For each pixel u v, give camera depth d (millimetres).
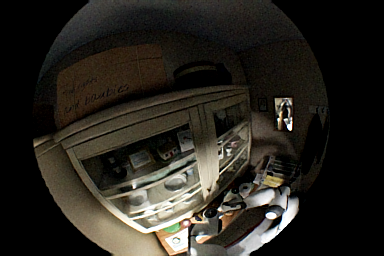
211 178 459
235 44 892
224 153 678
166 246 240
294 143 617
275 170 764
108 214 198
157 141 563
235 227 575
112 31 338
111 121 226
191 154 432
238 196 451
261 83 1000
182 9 333
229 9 274
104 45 352
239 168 674
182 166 664
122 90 234
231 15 345
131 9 217
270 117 1012
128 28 395
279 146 896
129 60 231
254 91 1158
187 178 496
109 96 215
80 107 164
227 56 952
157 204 355
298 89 447
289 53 346
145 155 399
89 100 180
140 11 268
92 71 172
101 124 211
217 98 424
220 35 712
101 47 344
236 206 337
